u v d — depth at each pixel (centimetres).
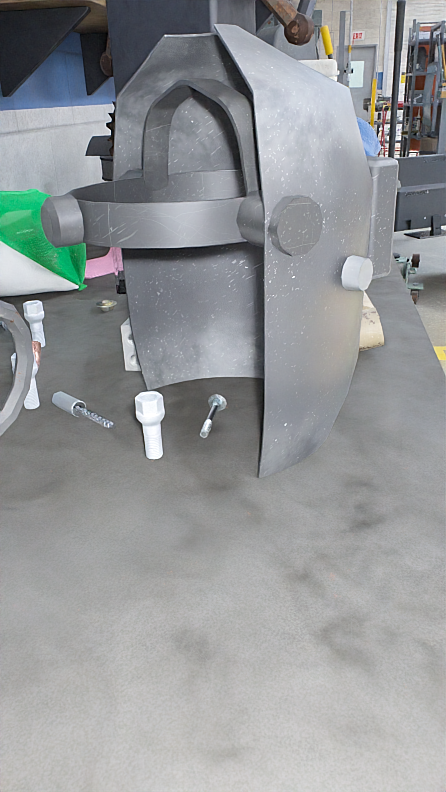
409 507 43.8
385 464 48.9
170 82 51.4
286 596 36.5
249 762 27.5
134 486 47.4
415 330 75.6
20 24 145.0
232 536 41.6
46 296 94.7
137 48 109.3
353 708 29.7
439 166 487.9
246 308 63.7
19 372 55.1
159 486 47.3
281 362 42.6
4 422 54.3
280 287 40.1
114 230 40.9
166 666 32.3
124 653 33.1
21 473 49.6
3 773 27.4
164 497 45.9
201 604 36.1
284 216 37.3
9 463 51.1
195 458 50.7
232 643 33.5
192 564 39.2
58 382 65.5
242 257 61.6
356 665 31.9
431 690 30.4
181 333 63.7
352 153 41.9
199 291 62.8
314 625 34.4
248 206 39.7
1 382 66.0
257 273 61.9
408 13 1516.1
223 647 33.3
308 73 40.2
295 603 35.9
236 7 104.3
